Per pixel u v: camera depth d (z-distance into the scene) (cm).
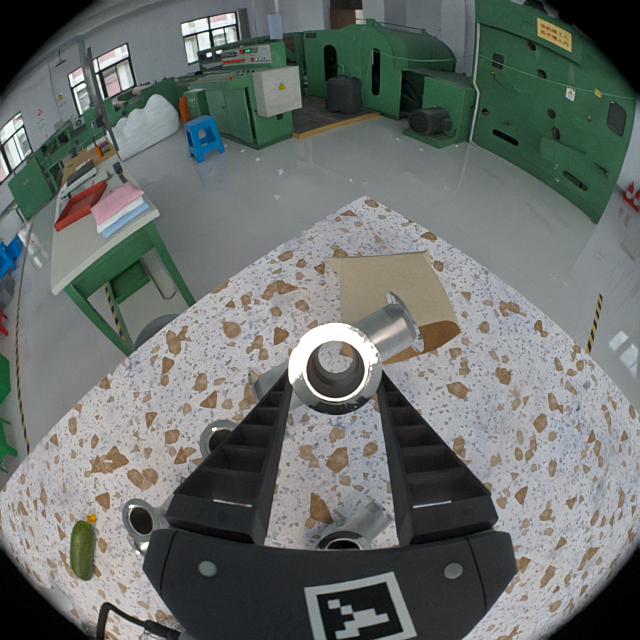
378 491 36.0
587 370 42.0
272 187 232.0
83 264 79.1
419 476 10.4
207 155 288.2
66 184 114.5
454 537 8.0
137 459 38.6
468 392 43.0
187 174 265.1
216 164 270.2
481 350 46.9
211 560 6.4
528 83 173.6
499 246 184.5
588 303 153.5
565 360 44.0
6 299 184.4
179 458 39.2
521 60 155.7
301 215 207.0
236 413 43.3
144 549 24.2
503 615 19.4
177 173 270.5
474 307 51.9
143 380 46.7
